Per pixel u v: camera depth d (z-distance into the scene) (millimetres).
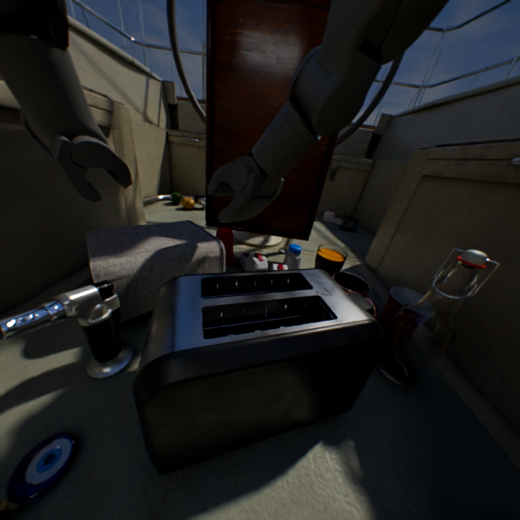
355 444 246
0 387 250
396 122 1352
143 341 334
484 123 822
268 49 439
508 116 747
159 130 1138
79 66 851
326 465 225
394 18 152
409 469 232
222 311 203
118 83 1045
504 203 339
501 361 313
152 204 1080
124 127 564
